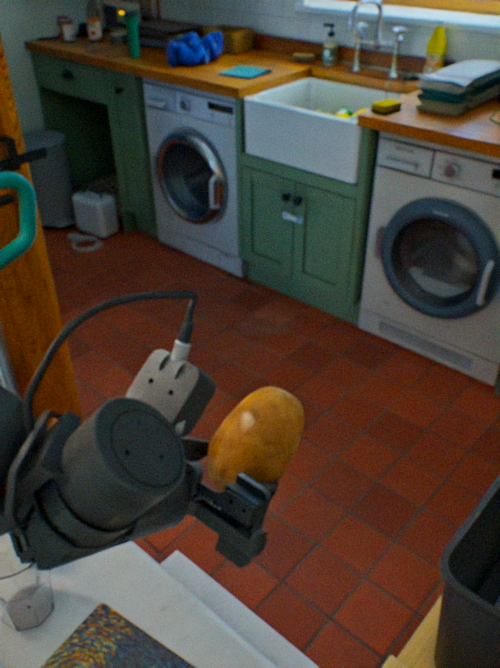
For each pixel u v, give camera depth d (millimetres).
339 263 2549
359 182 2316
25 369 1564
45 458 345
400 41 2518
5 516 347
